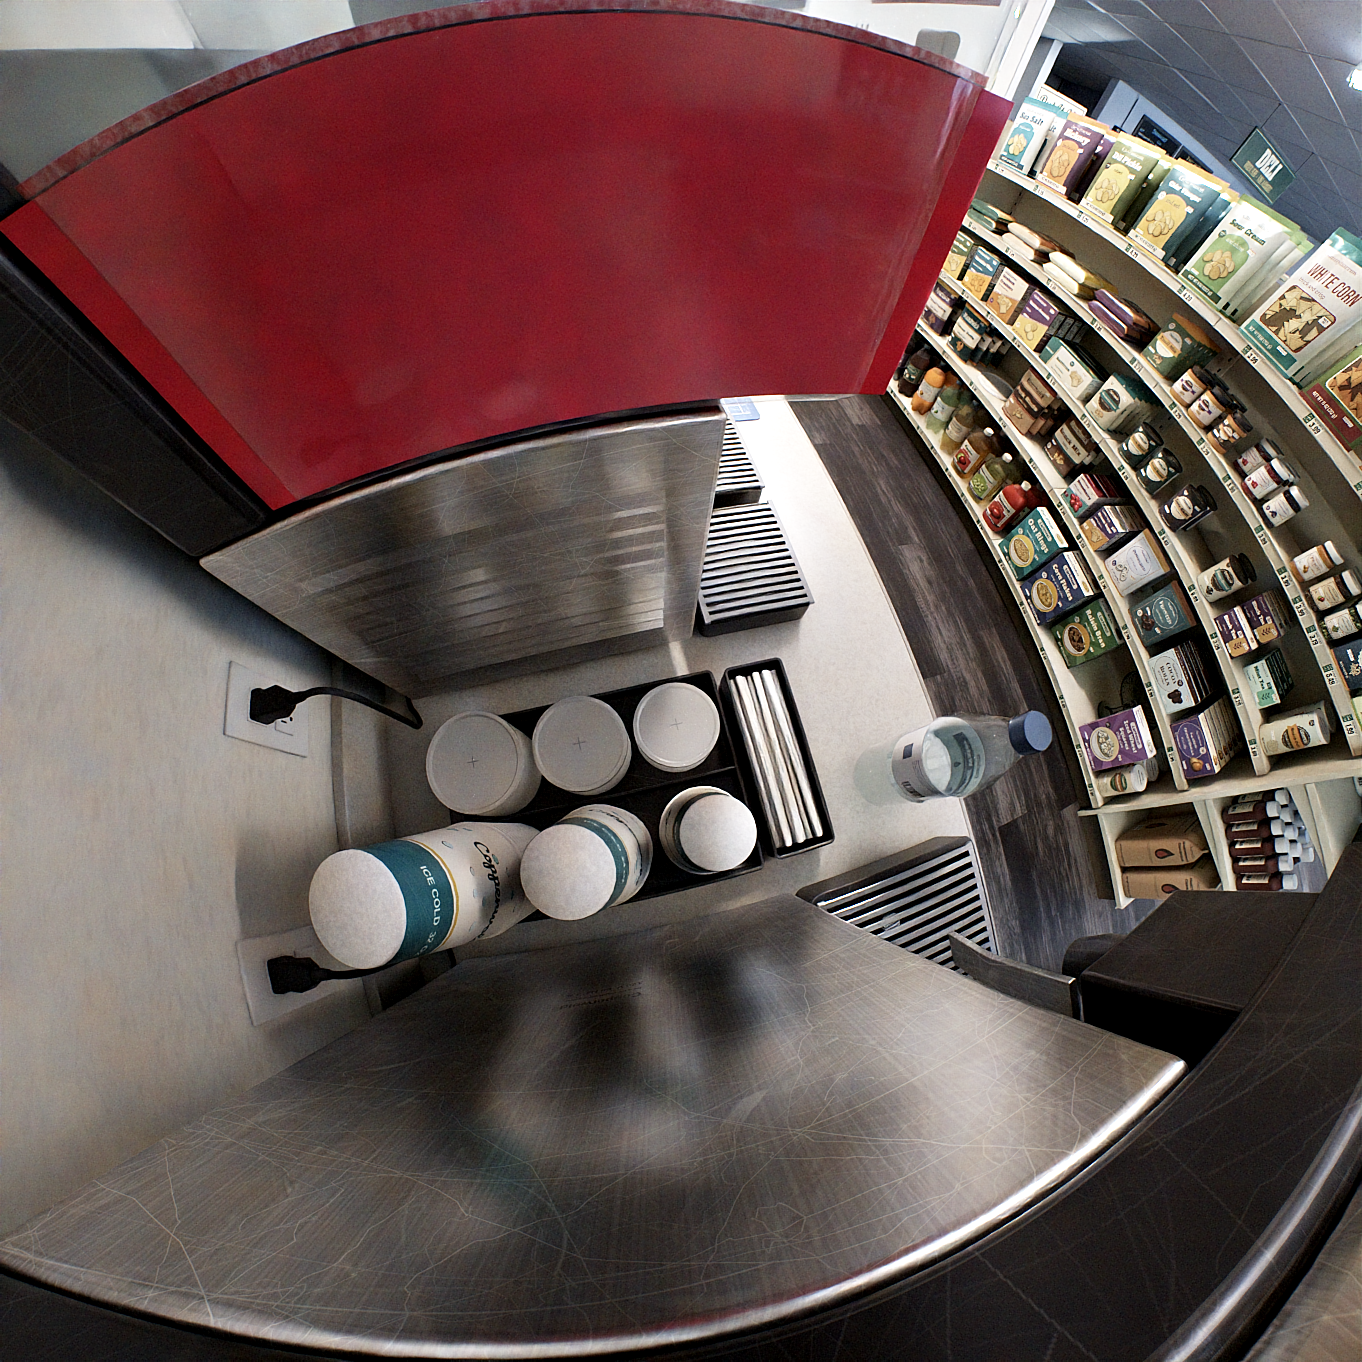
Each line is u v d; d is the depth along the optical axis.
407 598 0.304
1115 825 1.260
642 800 0.513
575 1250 0.061
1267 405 0.573
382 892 0.194
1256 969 0.068
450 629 0.366
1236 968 0.075
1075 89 2.302
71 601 0.133
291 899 0.293
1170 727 1.007
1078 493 1.208
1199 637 0.994
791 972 0.247
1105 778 1.274
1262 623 0.681
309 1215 0.059
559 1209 0.077
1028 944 1.237
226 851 0.237
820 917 0.346
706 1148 0.102
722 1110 0.123
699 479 0.277
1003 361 1.551
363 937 0.185
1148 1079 0.057
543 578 0.336
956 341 1.497
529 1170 0.096
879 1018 0.159
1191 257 0.546
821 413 2.004
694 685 0.561
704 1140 0.107
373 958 0.182
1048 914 1.272
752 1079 0.140
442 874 0.243
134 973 0.125
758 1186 0.080
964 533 1.806
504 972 0.367
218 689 0.267
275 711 0.302
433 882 0.230
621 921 0.471
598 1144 0.111
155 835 0.175
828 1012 0.181
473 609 0.349
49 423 0.073
